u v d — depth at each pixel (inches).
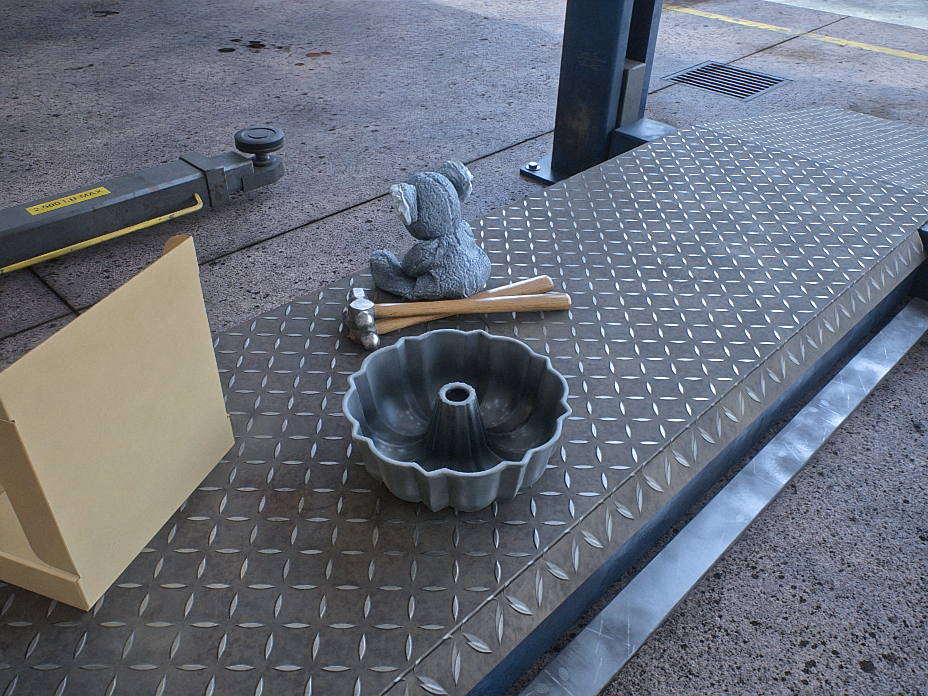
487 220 57.21
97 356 26.96
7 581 30.63
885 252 54.31
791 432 46.12
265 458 36.56
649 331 45.82
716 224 57.38
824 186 63.27
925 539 41.99
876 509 43.66
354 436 32.42
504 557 32.13
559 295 46.87
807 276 51.42
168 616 29.59
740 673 35.37
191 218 70.93
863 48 122.51
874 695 34.69
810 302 48.79
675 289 49.76
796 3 147.86
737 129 75.88
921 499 44.36
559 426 32.96
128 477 30.14
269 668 27.93
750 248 54.44
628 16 68.44
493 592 30.72
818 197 61.53
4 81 101.03
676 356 43.84
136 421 29.81
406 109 96.07
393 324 44.56
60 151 82.84
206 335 32.96
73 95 97.36
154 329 29.57
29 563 29.23
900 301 59.14
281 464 36.24
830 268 52.34
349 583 30.94
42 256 58.89
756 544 41.43
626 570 38.20
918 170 70.50
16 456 25.24
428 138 88.32
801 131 79.81
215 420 35.18
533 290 48.12
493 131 90.53
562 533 33.24
